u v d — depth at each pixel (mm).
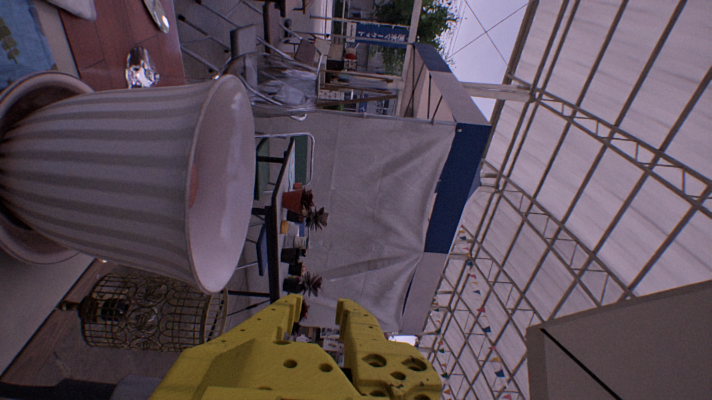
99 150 243
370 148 3209
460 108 3385
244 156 401
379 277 4215
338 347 8911
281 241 1921
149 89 280
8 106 253
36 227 271
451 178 3416
